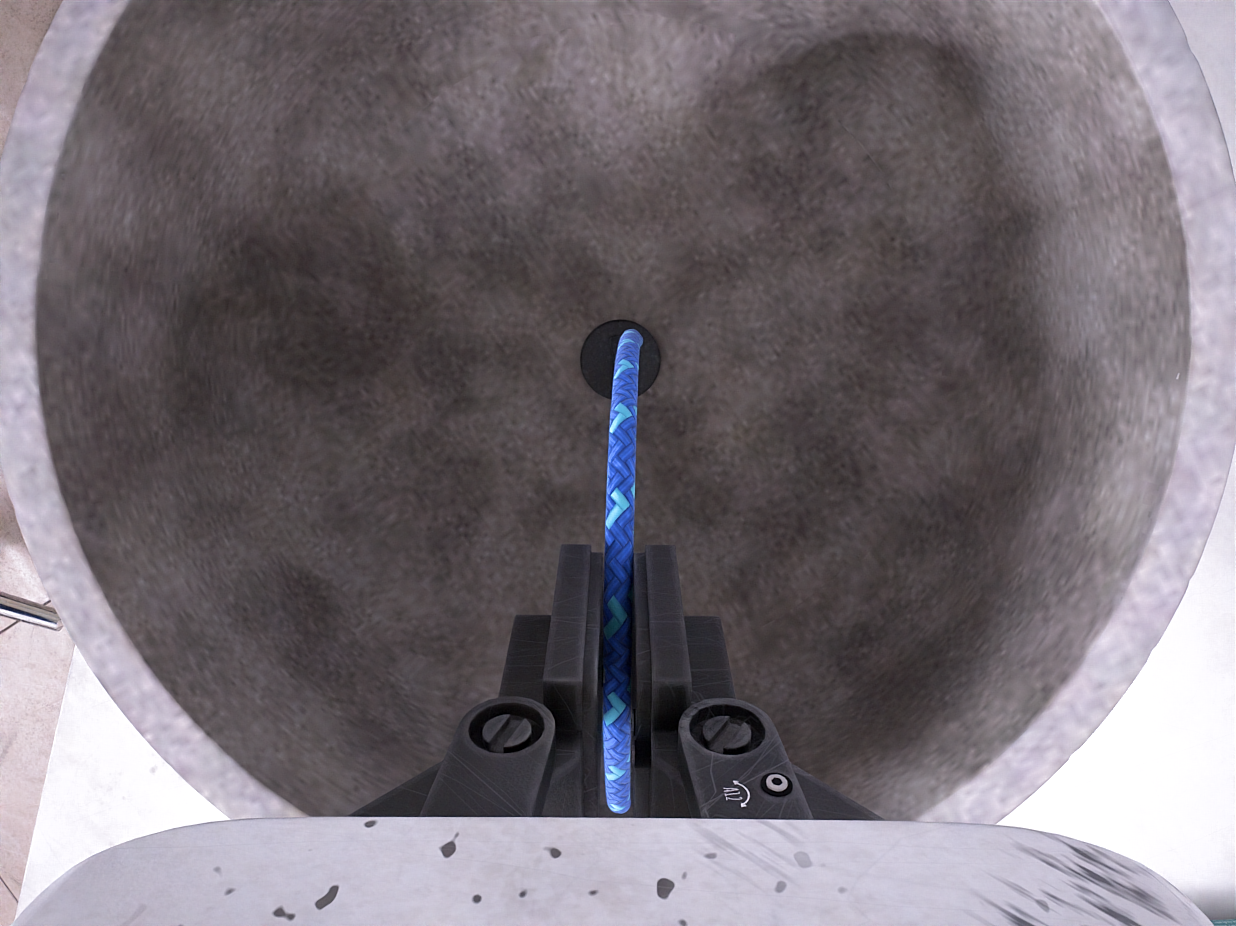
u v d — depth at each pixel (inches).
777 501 14.59
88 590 8.49
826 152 13.53
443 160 13.89
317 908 2.56
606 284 14.20
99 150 8.52
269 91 11.17
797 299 14.13
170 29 8.55
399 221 14.06
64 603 8.52
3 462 8.35
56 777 16.49
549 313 14.30
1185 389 7.89
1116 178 8.65
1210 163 7.59
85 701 16.25
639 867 2.70
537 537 14.82
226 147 11.04
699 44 13.11
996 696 9.30
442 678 13.42
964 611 11.45
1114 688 8.27
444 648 13.93
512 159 13.98
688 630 5.32
